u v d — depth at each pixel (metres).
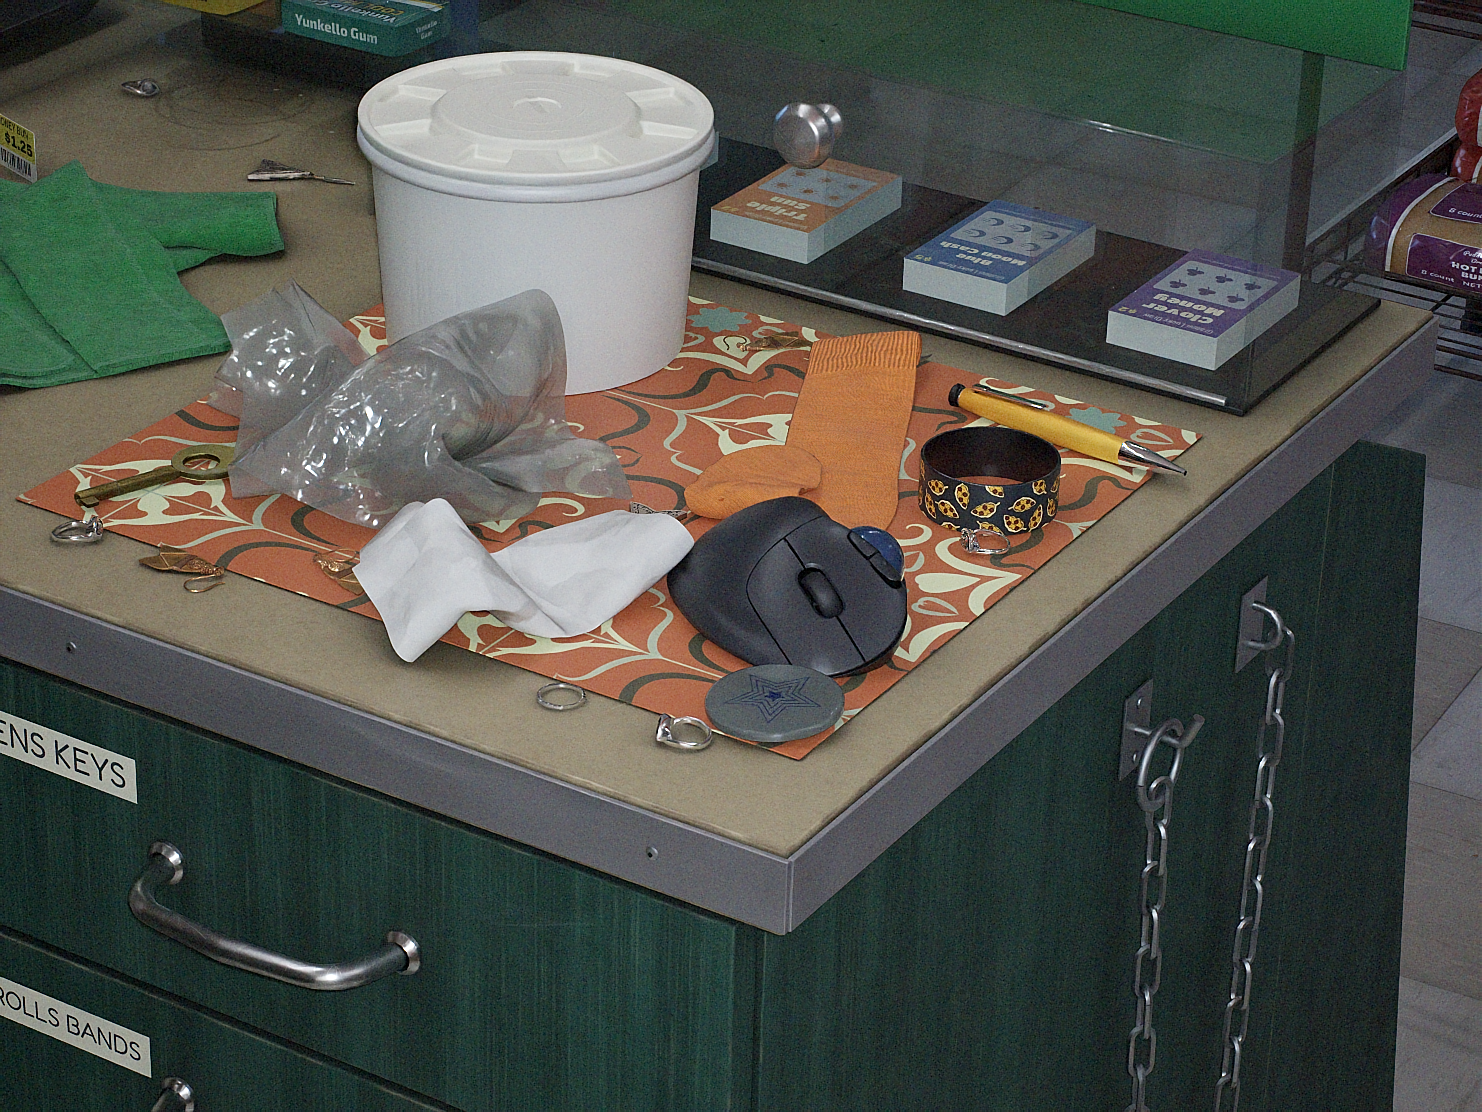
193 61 2.234
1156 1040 1.930
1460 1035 2.984
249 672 1.570
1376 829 2.220
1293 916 2.070
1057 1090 1.825
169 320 1.871
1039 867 1.730
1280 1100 2.197
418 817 1.551
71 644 1.619
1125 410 1.823
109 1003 1.704
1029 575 1.663
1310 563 1.941
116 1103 1.728
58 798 1.669
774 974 1.514
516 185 1.753
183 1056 1.690
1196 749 1.868
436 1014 1.590
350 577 1.637
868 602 1.576
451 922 1.564
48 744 1.658
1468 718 3.447
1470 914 3.146
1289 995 2.160
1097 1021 1.848
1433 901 3.162
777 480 1.727
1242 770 1.935
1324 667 2.061
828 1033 1.575
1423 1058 2.954
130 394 1.809
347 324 1.887
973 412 1.805
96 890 1.679
